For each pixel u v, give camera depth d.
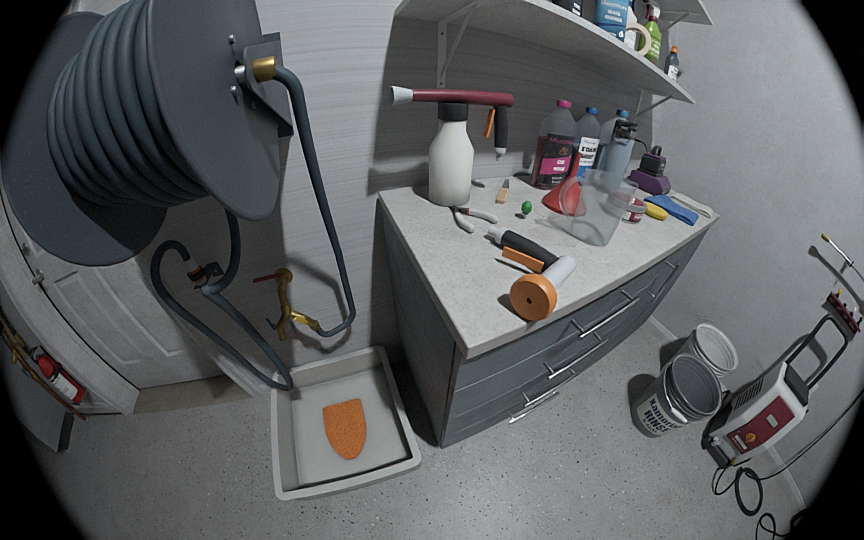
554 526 0.560
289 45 0.361
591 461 0.742
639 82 0.672
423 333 0.504
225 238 0.536
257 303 0.690
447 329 0.333
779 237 0.489
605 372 1.084
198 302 0.588
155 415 0.702
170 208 0.421
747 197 0.617
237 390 0.943
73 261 0.105
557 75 0.624
